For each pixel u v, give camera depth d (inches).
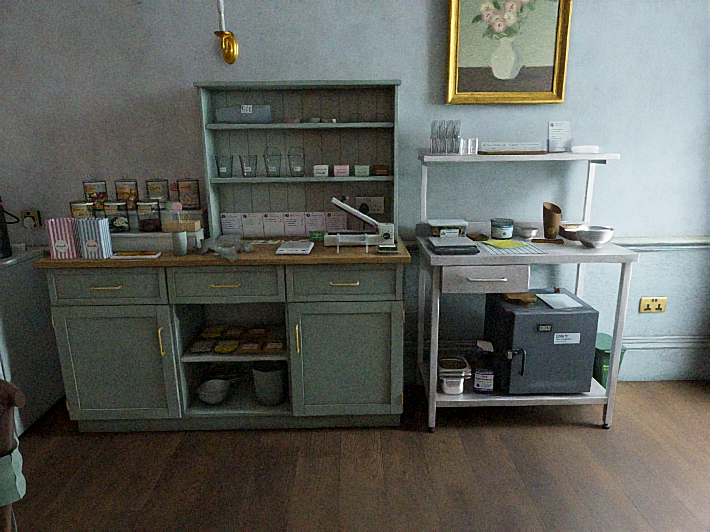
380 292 88.34
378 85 90.80
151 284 87.20
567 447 89.86
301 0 94.02
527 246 91.68
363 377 92.46
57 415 102.43
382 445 91.07
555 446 90.19
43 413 101.29
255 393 101.62
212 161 96.18
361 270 87.26
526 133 100.93
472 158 91.38
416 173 102.55
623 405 103.78
